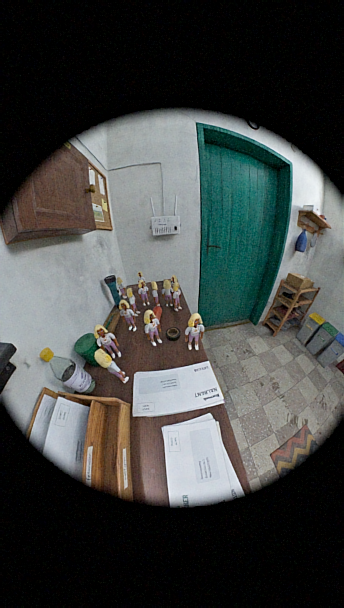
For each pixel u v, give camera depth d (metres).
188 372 0.264
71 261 0.270
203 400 0.202
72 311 0.275
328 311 0.754
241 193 0.620
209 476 0.069
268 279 1.082
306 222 0.610
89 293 0.375
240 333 1.340
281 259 0.864
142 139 0.252
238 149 0.350
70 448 0.062
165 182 0.467
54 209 0.120
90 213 0.251
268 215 0.729
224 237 0.857
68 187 0.129
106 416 0.159
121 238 0.637
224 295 1.227
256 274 1.117
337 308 0.625
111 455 0.095
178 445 0.125
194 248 0.754
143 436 0.142
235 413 0.618
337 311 0.626
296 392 0.586
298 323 1.136
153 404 0.198
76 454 0.061
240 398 0.712
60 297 0.229
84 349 0.235
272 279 1.021
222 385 0.840
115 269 0.640
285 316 1.002
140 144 0.275
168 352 0.328
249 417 0.561
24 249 0.104
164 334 0.392
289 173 0.346
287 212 0.586
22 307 0.113
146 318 0.285
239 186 0.582
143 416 0.178
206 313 1.344
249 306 1.397
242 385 0.806
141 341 0.367
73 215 0.181
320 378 0.569
